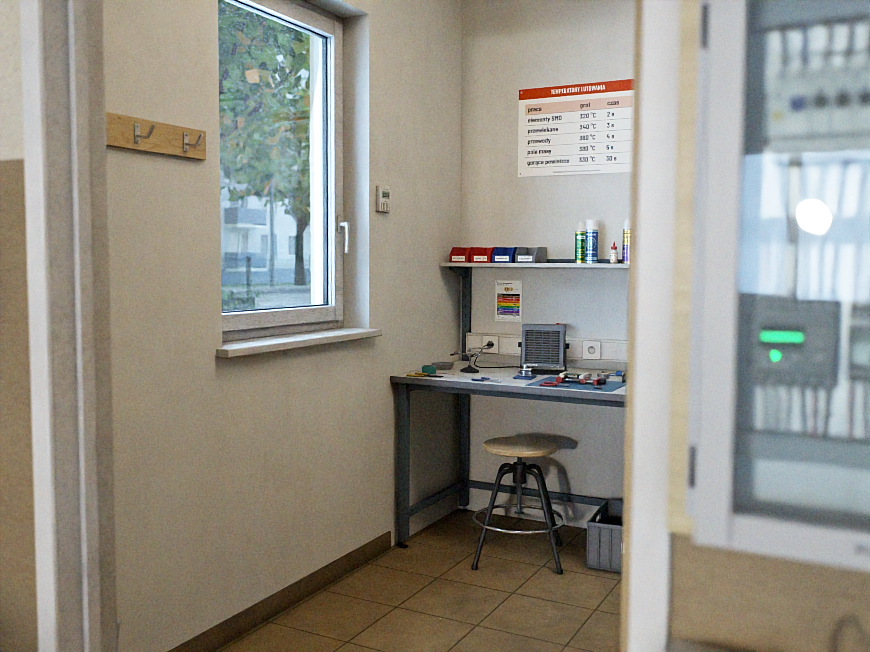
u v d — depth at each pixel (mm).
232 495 2841
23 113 1418
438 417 4162
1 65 1454
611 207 3926
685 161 874
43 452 1447
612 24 3872
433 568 3537
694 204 872
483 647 2817
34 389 1448
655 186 935
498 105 4159
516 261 3914
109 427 1550
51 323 1435
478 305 4276
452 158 4188
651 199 938
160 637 2576
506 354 4158
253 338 3095
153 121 2449
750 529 752
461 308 4322
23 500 1498
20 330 1474
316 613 3080
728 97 739
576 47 3957
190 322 2637
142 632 2511
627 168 3875
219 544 2794
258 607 2973
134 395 2449
